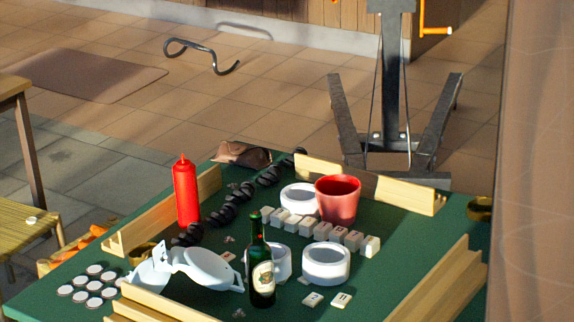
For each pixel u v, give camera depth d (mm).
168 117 4299
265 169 2402
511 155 274
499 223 287
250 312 1861
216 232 2145
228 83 4601
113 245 2087
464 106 4112
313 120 4126
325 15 4805
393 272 1941
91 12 5849
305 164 2302
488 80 4340
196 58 4954
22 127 3194
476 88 4272
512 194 279
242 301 1896
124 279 2000
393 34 3357
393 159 3729
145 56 5052
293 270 1979
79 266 2069
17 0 6230
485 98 4166
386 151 3582
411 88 4341
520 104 265
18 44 5419
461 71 4465
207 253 1942
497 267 294
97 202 3631
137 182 3751
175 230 2170
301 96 4375
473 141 3806
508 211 283
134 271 1927
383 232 2082
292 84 4515
